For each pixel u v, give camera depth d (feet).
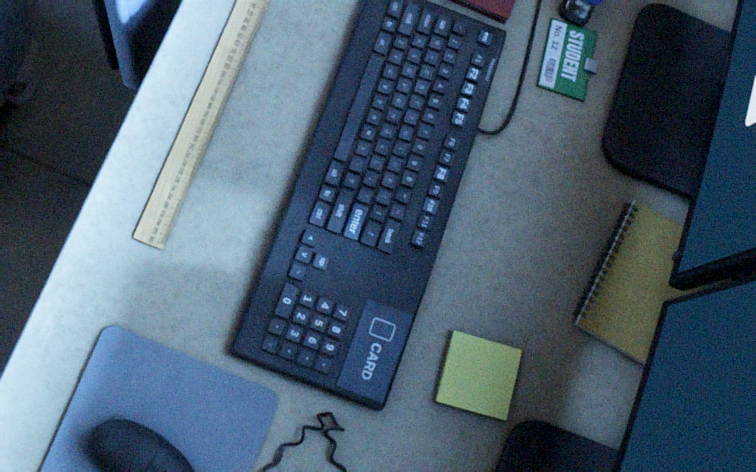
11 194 6.292
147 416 3.561
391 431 3.594
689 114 4.051
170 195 3.861
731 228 3.220
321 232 3.796
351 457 3.554
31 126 6.456
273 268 3.738
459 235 3.870
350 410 3.615
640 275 3.805
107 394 3.581
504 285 3.807
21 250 6.170
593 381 3.687
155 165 3.910
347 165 3.894
